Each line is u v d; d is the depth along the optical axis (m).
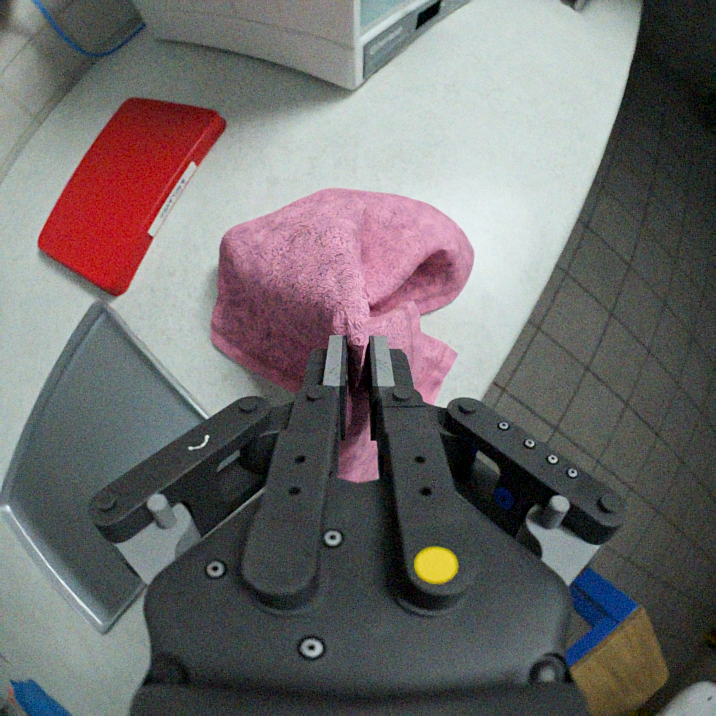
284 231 0.183
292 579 0.052
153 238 0.270
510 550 0.063
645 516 1.135
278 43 0.236
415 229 0.216
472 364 0.266
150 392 0.262
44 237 0.256
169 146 0.258
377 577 0.060
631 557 1.126
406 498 0.070
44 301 0.270
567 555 0.066
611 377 1.163
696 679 0.859
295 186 0.273
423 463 0.078
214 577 0.058
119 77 0.283
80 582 0.253
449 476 0.074
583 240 1.188
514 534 0.089
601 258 1.184
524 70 0.281
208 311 0.268
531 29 0.286
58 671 0.247
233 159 0.275
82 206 0.256
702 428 1.150
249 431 0.096
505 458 0.086
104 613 0.252
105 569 0.255
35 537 0.255
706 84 1.101
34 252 0.273
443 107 0.277
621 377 1.163
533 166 0.274
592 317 1.174
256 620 0.052
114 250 0.254
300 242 0.171
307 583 0.052
